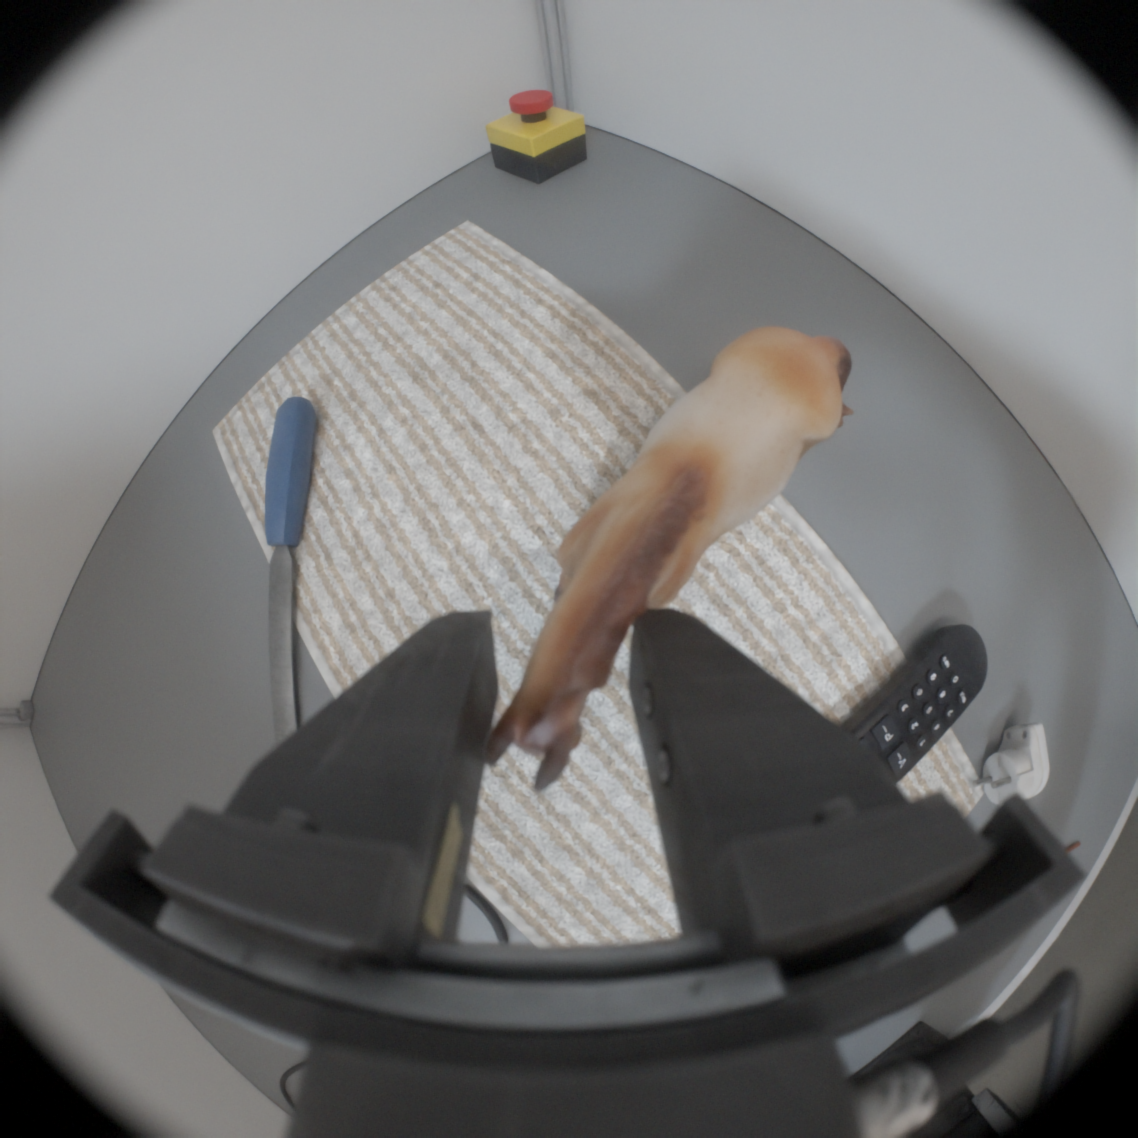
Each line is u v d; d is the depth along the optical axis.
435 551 0.255
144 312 0.215
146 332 0.229
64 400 0.194
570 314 0.278
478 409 0.270
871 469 0.246
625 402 0.262
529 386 0.270
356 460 0.272
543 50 0.247
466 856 0.066
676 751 0.065
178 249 0.202
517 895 0.214
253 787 0.052
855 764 0.056
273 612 0.247
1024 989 0.257
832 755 0.059
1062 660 0.204
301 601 0.258
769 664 0.228
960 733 0.208
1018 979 0.144
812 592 0.232
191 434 0.302
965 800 0.195
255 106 0.155
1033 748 0.169
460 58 0.219
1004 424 0.241
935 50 0.077
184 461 0.297
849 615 0.228
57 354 0.166
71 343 0.172
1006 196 0.124
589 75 0.269
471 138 0.309
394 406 0.277
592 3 0.182
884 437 0.249
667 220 0.296
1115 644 0.195
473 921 0.216
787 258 0.281
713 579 0.239
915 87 0.111
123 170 0.117
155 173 0.140
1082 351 0.148
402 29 0.165
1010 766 0.173
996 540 0.228
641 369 0.266
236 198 0.209
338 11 0.122
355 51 0.163
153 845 0.237
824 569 0.234
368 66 0.182
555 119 0.270
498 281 0.290
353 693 0.076
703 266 0.284
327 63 0.159
